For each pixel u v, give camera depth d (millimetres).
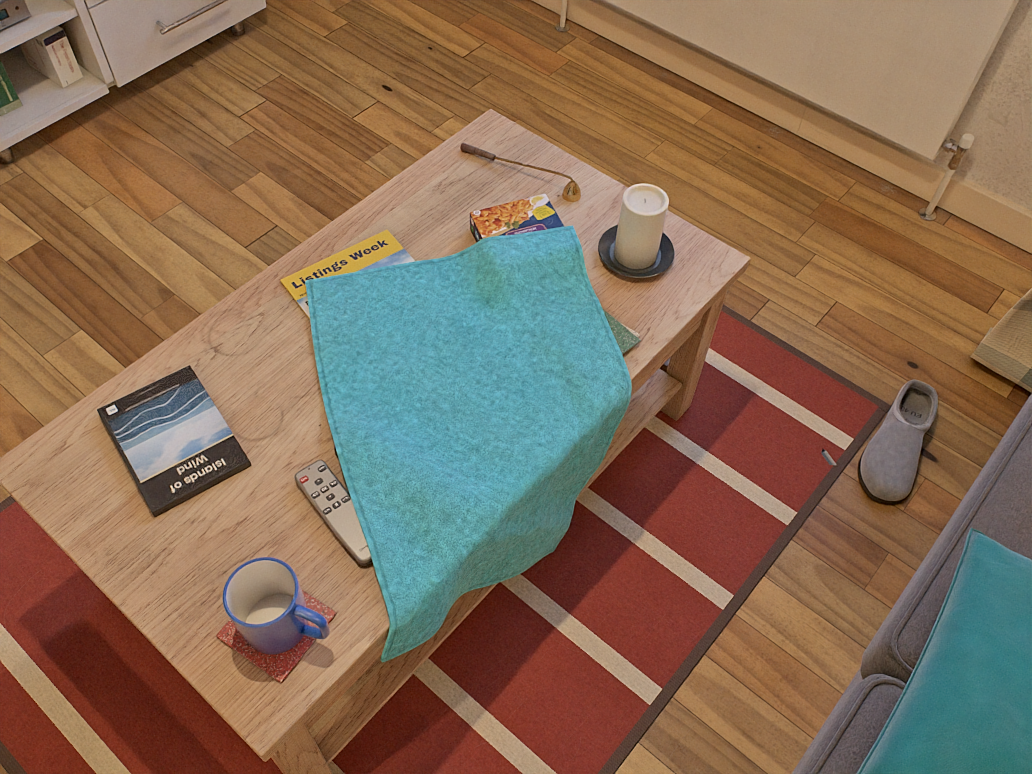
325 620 1019
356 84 2363
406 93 2346
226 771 1388
